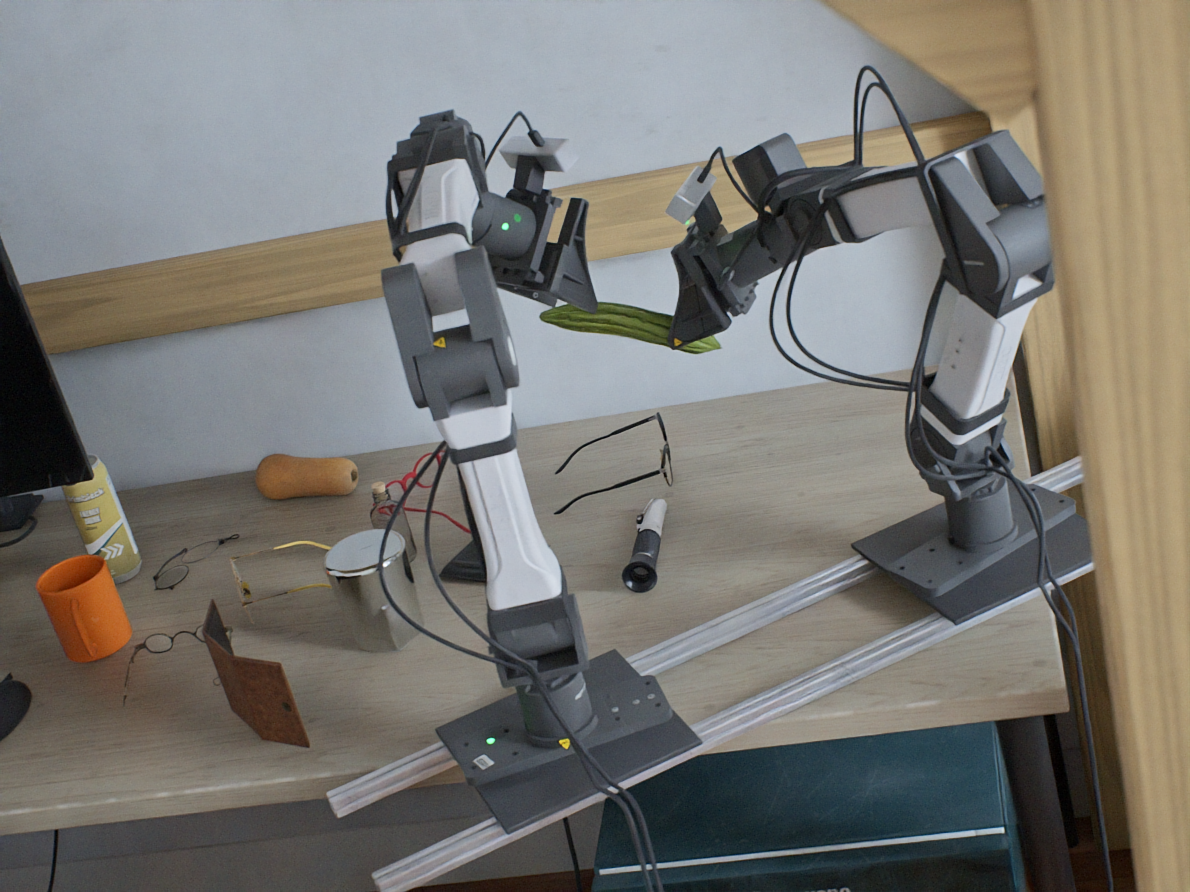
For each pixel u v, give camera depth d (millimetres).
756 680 1850
